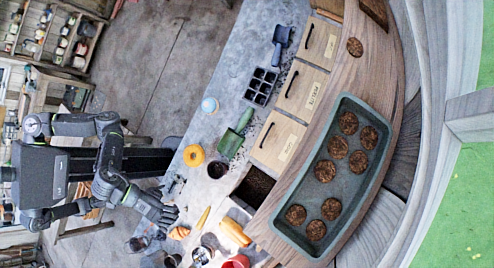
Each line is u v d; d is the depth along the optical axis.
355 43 0.198
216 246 0.828
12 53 2.300
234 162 0.801
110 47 2.874
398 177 0.117
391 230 0.085
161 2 2.220
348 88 0.225
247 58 0.763
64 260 3.747
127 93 2.568
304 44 0.586
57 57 2.774
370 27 0.164
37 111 2.693
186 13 1.975
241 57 0.782
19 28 2.212
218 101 0.858
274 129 0.682
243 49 0.774
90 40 3.041
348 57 0.218
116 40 2.785
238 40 0.787
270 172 0.698
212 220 0.853
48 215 0.894
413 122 0.081
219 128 0.853
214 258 0.828
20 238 4.395
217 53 1.744
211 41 1.783
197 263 0.789
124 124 2.523
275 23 0.668
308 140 0.278
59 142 1.961
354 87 0.217
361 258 0.131
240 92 0.789
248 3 0.740
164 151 1.653
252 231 0.335
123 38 2.678
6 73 2.745
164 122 2.153
